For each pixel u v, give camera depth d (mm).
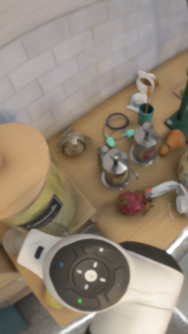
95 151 794
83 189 737
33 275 628
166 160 739
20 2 369
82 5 476
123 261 169
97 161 775
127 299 162
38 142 343
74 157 795
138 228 654
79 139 733
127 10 569
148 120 763
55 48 540
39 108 681
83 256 169
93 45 617
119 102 879
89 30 558
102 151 747
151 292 178
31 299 1366
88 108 858
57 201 395
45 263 185
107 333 174
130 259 175
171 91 874
